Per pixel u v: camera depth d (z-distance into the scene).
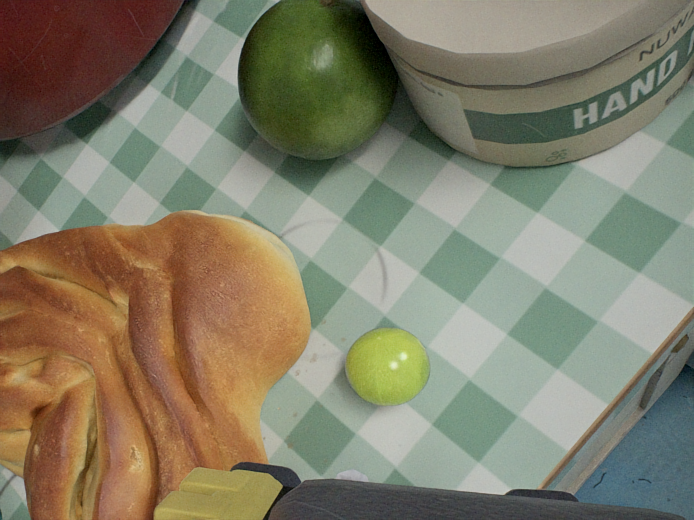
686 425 0.955
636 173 0.228
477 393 0.235
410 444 0.240
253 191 0.288
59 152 0.338
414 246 0.254
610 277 0.225
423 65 0.200
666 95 0.219
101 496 0.236
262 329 0.240
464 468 0.232
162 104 0.317
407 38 0.193
